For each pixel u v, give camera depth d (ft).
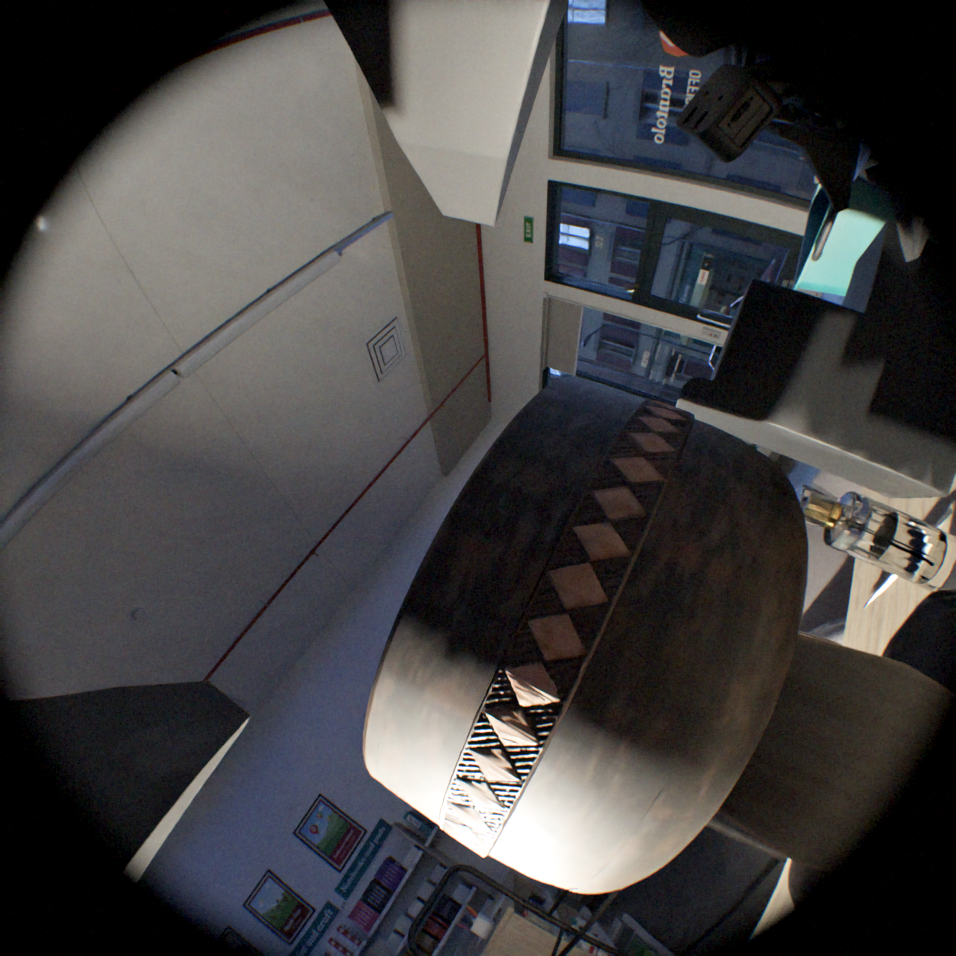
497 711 0.452
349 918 12.170
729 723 0.411
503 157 0.188
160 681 12.120
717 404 1.215
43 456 7.552
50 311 6.736
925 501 1.114
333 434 14.861
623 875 0.457
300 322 11.889
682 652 0.423
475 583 0.481
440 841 14.344
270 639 16.086
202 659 13.366
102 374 8.035
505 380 22.804
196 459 10.737
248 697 16.149
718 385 1.212
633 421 0.581
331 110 9.801
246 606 14.323
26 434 7.125
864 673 0.542
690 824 0.428
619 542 0.462
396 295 14.817
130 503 9.580
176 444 10.098
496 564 0.481
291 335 11.807
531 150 13.861
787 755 0.553
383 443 17.577
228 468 11.709
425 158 0.209
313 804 15.117
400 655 0.499
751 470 0.548
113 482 9.048
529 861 0.500
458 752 0.479
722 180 11.977
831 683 0.553
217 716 0.205
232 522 12.528
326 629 19.013
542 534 0.483
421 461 20.800
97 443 7.908
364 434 16.310
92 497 8.733
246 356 10.859
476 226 16.532
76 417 7.883
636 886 10.242
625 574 0.449
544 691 0.437
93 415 8.171
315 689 17.582
